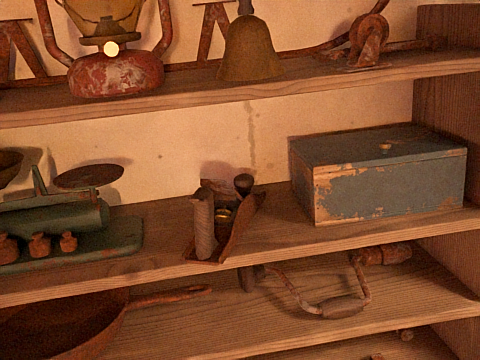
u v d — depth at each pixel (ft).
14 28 2.392
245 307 2.683
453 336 2.923
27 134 2.693
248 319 2.581
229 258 2.193
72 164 2.790
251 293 2.804
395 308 2.562
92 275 2.154
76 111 1.862
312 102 2.900
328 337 2.436
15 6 2.473
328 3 2.720
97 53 2.050
